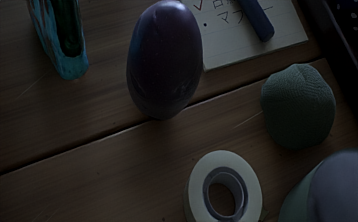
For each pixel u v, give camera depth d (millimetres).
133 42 273
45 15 274
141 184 311
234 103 350
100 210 298
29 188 295
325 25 371
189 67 266
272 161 337
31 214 289
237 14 378
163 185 314
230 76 358
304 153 346
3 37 331
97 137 319
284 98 319
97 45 344
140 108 302
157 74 264
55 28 268
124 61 344
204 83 351
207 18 370
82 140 314
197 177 300
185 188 311
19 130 307
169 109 284
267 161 337
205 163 305
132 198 306
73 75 290
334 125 361
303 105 315
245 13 373
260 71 365
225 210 316
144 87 274
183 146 328
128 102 332
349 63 355
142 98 283
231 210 317
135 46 270
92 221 295
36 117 313
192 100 344
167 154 323
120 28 354
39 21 298
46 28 281
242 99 352
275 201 326
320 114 316
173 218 306
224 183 320
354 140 359
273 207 324
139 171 314
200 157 327
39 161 303
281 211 320
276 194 328
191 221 298
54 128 313
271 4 389
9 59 325
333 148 352
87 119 320
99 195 302
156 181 314
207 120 339
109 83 334
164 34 252
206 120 339
